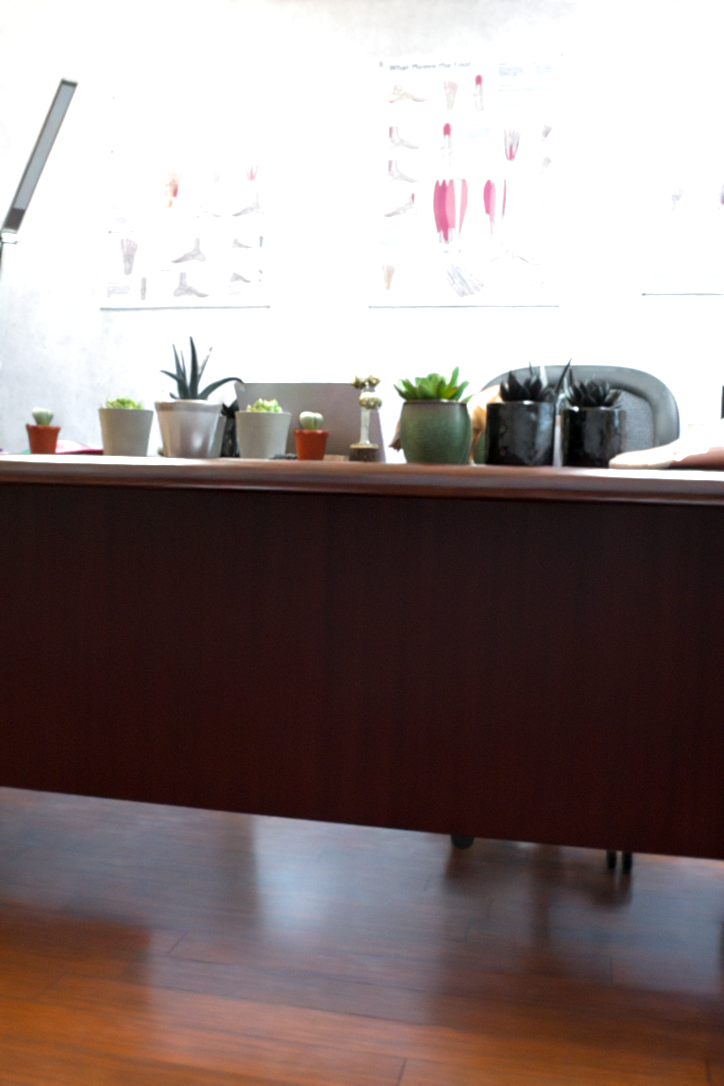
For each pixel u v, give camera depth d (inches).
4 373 117.87
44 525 66.55
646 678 58.78
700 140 100.60
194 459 55.42
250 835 85.55
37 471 56.95
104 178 113.98
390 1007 57.60
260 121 109.91
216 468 54.73
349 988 59.69
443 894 74.23
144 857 79.64
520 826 60.78
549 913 71.30
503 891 75.08
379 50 106.96
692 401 102.17
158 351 113.76
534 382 55.01
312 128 108.88
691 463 51.64
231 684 64.28
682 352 102.13
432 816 61.91
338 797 63.13
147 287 113.47
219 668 64.40
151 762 65.73
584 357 104.17
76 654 66.50
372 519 61.81
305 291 109.92
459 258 106.13
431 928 68.34
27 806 90.94
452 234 106.17
